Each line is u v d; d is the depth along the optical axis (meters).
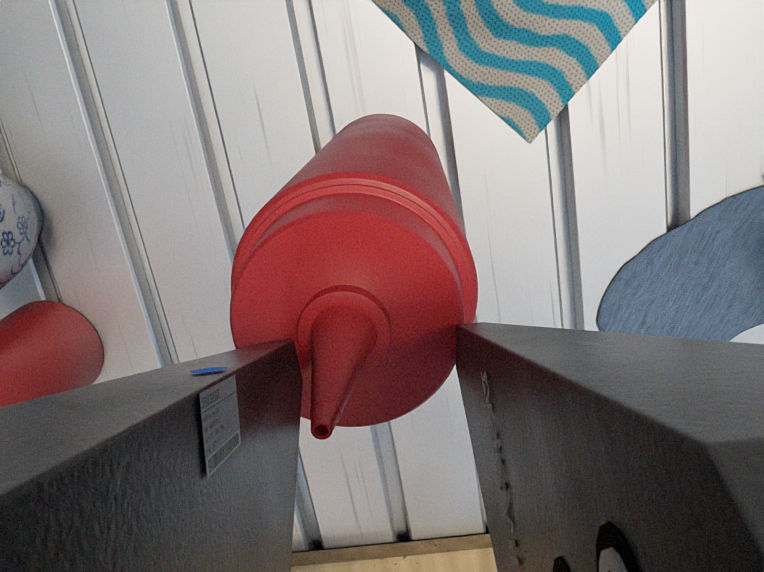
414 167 0.151
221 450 0.060
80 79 0.277
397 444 0.326
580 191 0.277
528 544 0.063
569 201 0.285
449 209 0.136
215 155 0.293
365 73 0.266
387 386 0.122
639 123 0.266
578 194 0.278
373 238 0.112
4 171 0.293
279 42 0.264
